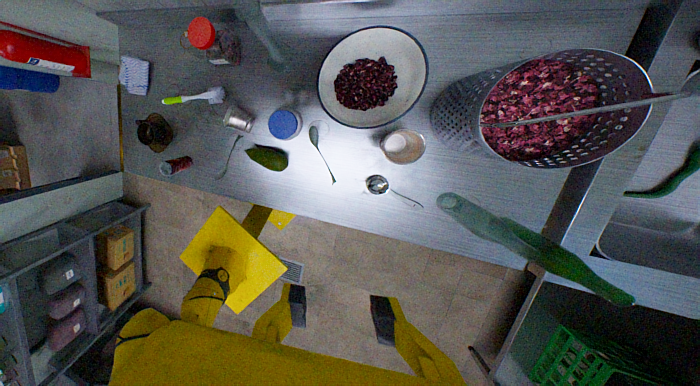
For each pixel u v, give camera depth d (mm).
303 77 593
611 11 393
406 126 533
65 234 1607
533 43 433
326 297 1628
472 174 507
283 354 89
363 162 582
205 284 602
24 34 1028
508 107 384
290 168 655
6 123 2661
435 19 477
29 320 1567
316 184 637
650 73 379
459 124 406
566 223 458
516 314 1239
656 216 622
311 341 1747
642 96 295
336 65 525
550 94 363
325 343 1706
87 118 2150
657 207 618
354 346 1625
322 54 567
